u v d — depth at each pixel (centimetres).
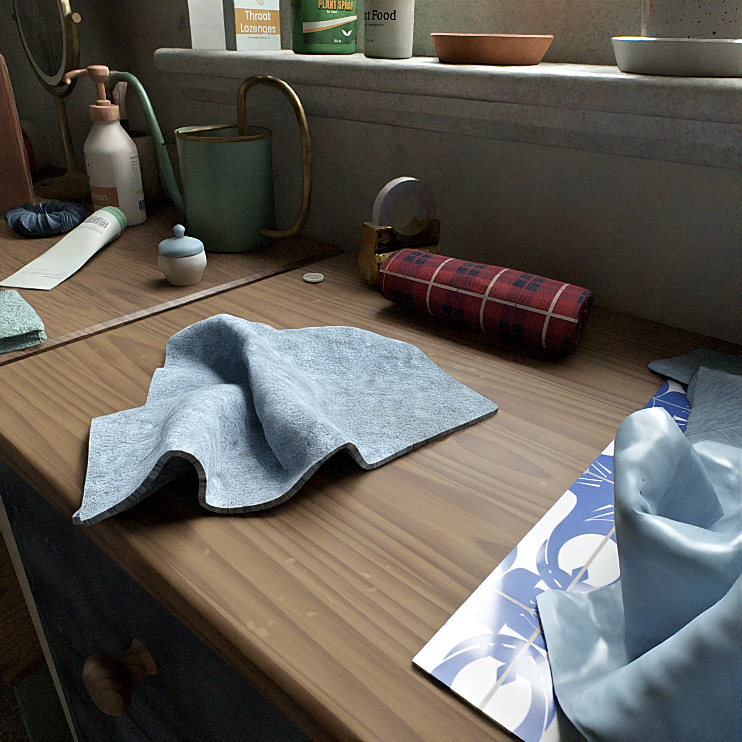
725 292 53.0
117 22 93.8
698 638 17.8
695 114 46.7
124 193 79.2
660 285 56.3
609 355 49.2
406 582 28.5
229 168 68.3
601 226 57.9
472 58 59.5
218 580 28.4
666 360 47.3
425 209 60.8
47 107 116.0
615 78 49.6
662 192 53.5
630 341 51.5
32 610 61.8
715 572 20.5
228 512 32.1
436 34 60.8
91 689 36.0
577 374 46.3
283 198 83.8
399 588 28.2
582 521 32.0
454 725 22.6
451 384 43.7
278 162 82.1
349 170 74.8
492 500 33.6
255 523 31.7
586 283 60.7
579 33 65.5
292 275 63.7
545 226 61.4
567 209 59.4
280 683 24.3
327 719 23.0
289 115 78.0
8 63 119.8
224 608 27.0
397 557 29.8
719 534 22.7
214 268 68.1
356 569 29.1
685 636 18.1
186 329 46.6
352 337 46.9
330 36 73.5
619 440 25.1
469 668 24.4
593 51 65.2
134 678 37.1
